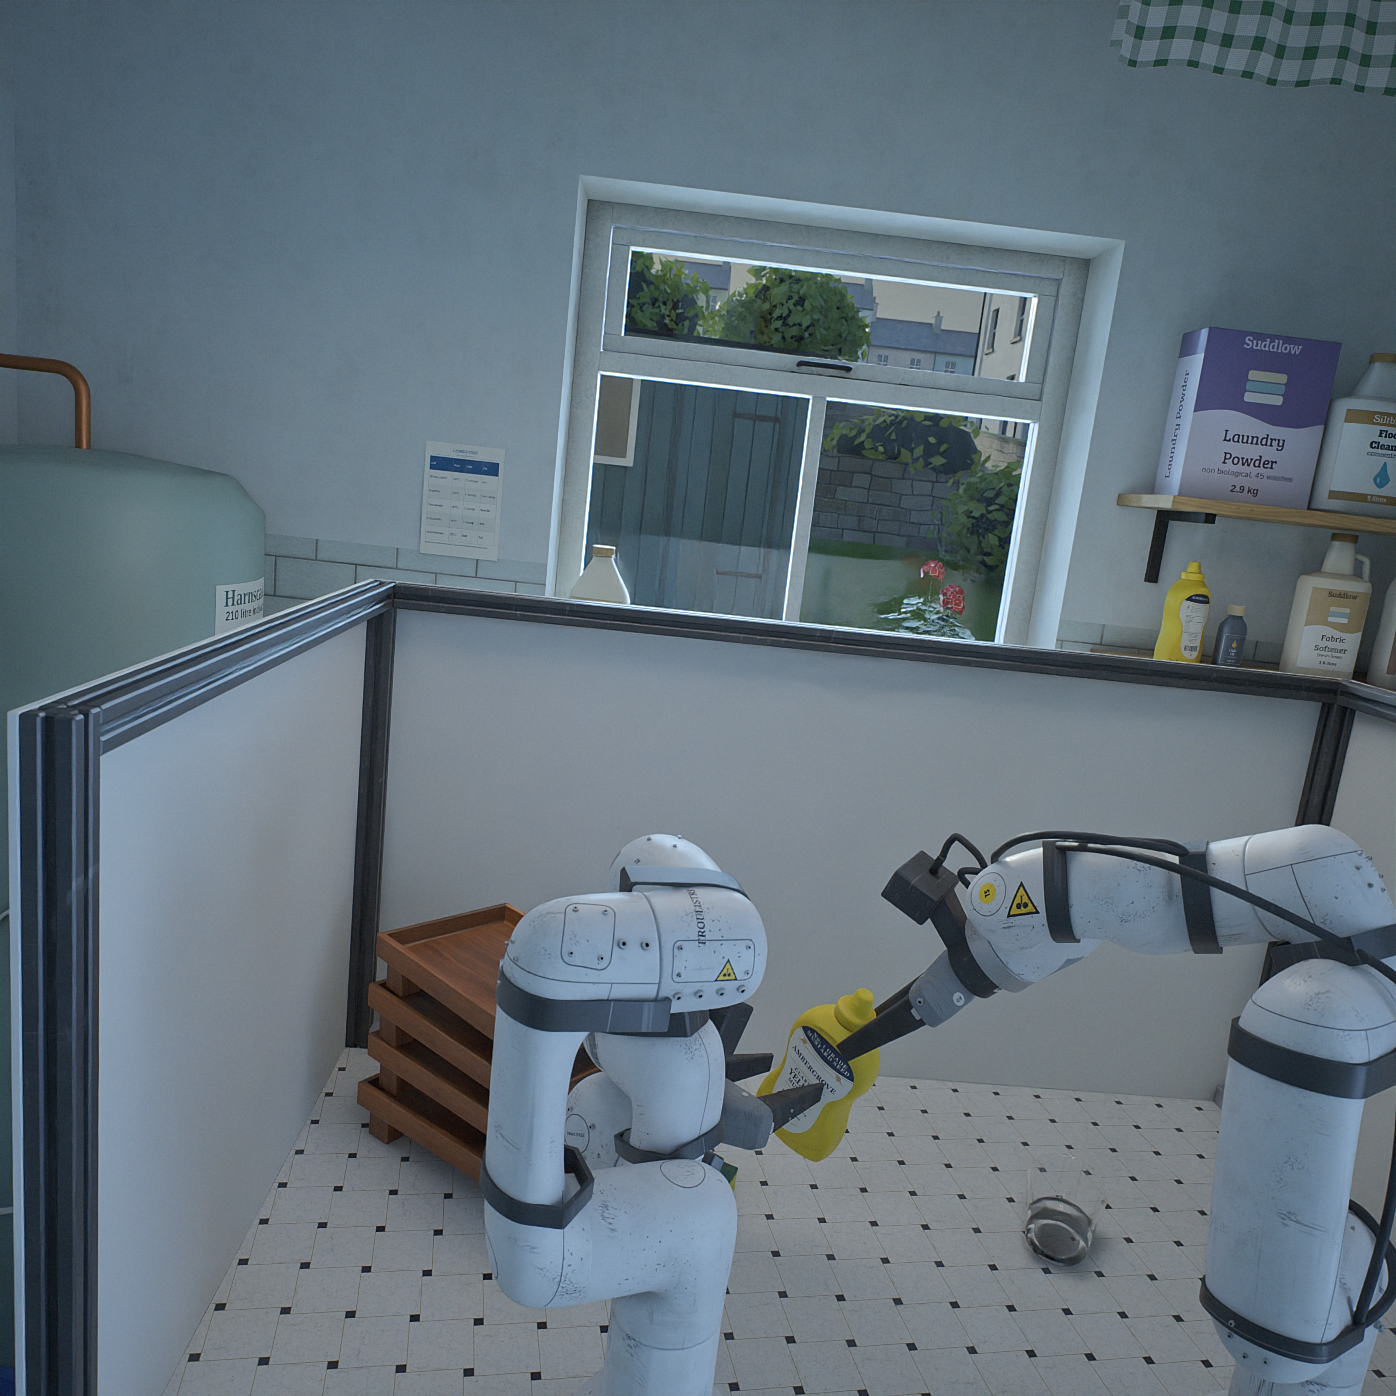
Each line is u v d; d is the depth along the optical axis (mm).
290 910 1144
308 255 1985
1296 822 1492
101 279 1988
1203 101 1956
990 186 1979
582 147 1956
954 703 1439
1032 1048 1544
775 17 1920
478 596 1352
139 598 1568
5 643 1507
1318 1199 680
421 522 2077
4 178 1924
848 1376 1006
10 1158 1659
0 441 1990
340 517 2076
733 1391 975
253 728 973
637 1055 799
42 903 614
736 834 1460
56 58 1916
